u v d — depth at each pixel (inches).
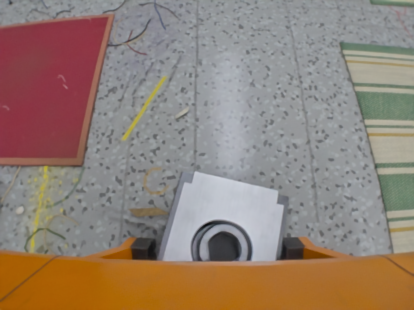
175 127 7.35
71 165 6.84
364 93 7.68
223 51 8.41
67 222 6.35
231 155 7.00
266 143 7.12
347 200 6.48
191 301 2.54
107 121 7.46
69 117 7.37
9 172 6.88
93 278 2.98
